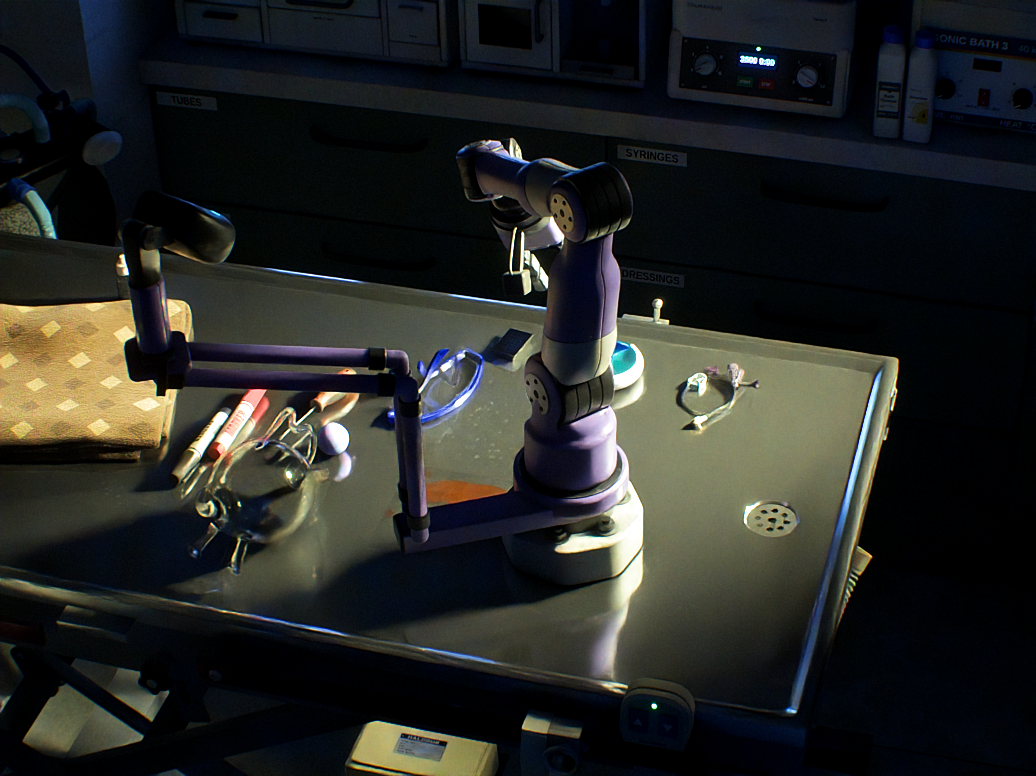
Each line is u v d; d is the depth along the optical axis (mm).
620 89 3144
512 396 2372
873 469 2242
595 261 1896
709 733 1959
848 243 3129
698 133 3067
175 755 2296
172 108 3333
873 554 3550
